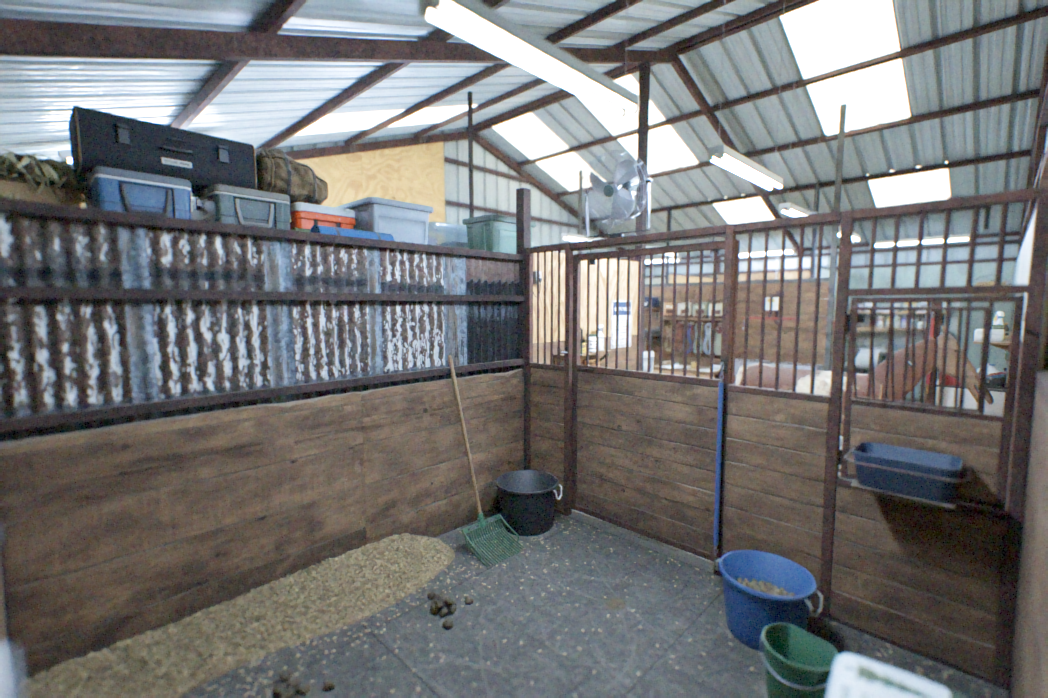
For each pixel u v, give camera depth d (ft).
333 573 9.661
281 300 9.240
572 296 12.740
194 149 10.096
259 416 8.932
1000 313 16.107
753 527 9.799
